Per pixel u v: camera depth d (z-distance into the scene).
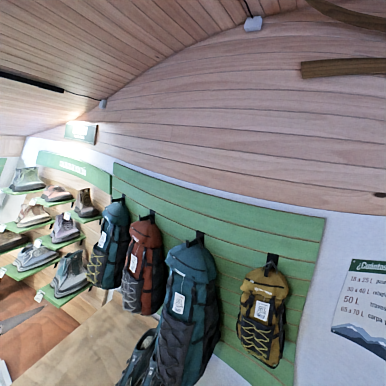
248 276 0.626
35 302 1.175
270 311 0.552
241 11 0.733
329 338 0.593
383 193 0.604
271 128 0.743
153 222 0.853
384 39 0.630
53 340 0.995
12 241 1.303
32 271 1.111
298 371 0.618
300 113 0.715
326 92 0.693
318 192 0.673
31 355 0.956
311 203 0.677
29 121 1.339
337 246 0.633
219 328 0.677
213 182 0.799
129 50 0.769
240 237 0.725
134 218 0.936
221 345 0.711
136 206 0.931
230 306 0.713
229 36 0.844
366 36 0.654
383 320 0.543
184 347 0.528
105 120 1.165
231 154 0.784
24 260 1.139
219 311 0.730
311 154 0.692
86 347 0.795
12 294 1.238
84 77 0.867
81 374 0.732
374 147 0.627
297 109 0.719
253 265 0.699
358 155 0.642
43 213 1.276
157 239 0.784
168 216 0.843
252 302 0.574
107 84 1.003
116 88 1.097
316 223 0.646
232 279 0.721
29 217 1.230
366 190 0.624
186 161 0.851
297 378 0.618
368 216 0.611
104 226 0.854
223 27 0.830
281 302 0.571
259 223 0.707
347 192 0.643
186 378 0.546
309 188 0.684
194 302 0.589
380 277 0.563
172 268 0.637
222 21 0.781
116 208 0.882
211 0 0.621
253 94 0.777
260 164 0.745
